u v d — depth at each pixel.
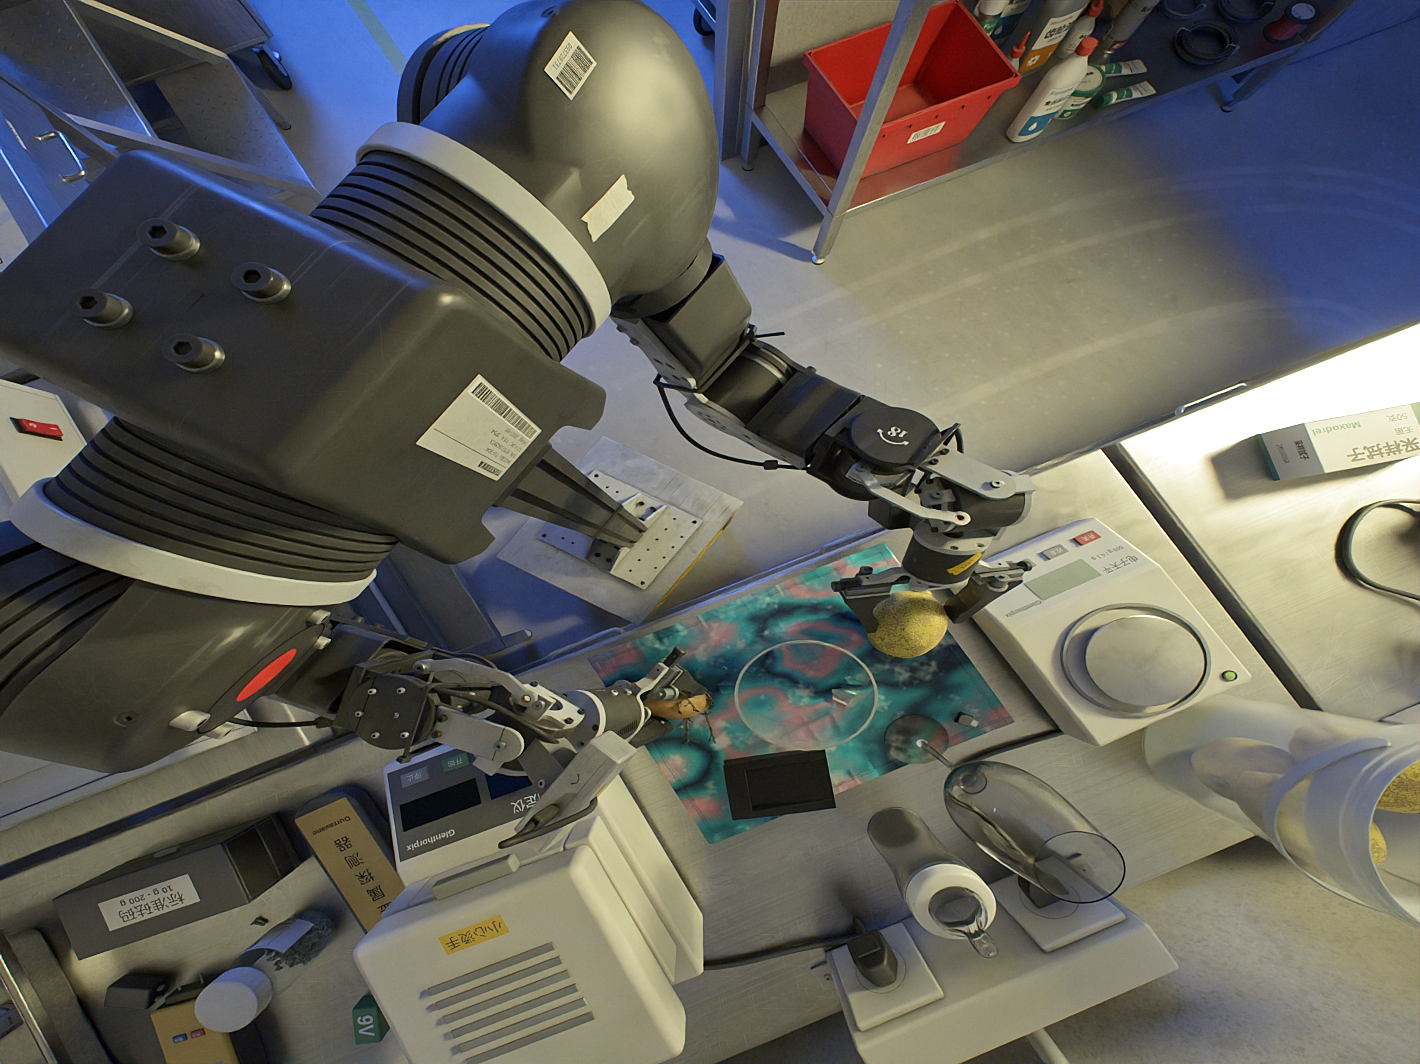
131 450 0.146
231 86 1.262
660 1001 0.356
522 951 0.352
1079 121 1.254
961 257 1.435
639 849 0.452
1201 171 1.457
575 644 0.647
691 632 0.533
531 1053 0.346
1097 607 0.479
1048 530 0.543
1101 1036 0.430
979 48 1.109
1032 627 0.477
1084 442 1.389
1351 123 1.471
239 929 0.508
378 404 0.136
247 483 0.152
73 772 0.435
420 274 0.132
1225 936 0.469
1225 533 0.543
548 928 0.353
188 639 0.156
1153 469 0.549
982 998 0.406
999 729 0.526
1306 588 0.538
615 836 0.435
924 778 0.521
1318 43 1.374
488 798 0.452
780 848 0.515
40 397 0.527
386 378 0.132
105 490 0.145
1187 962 0.460
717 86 1.254
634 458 0.904
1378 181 1.455
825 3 1.127
